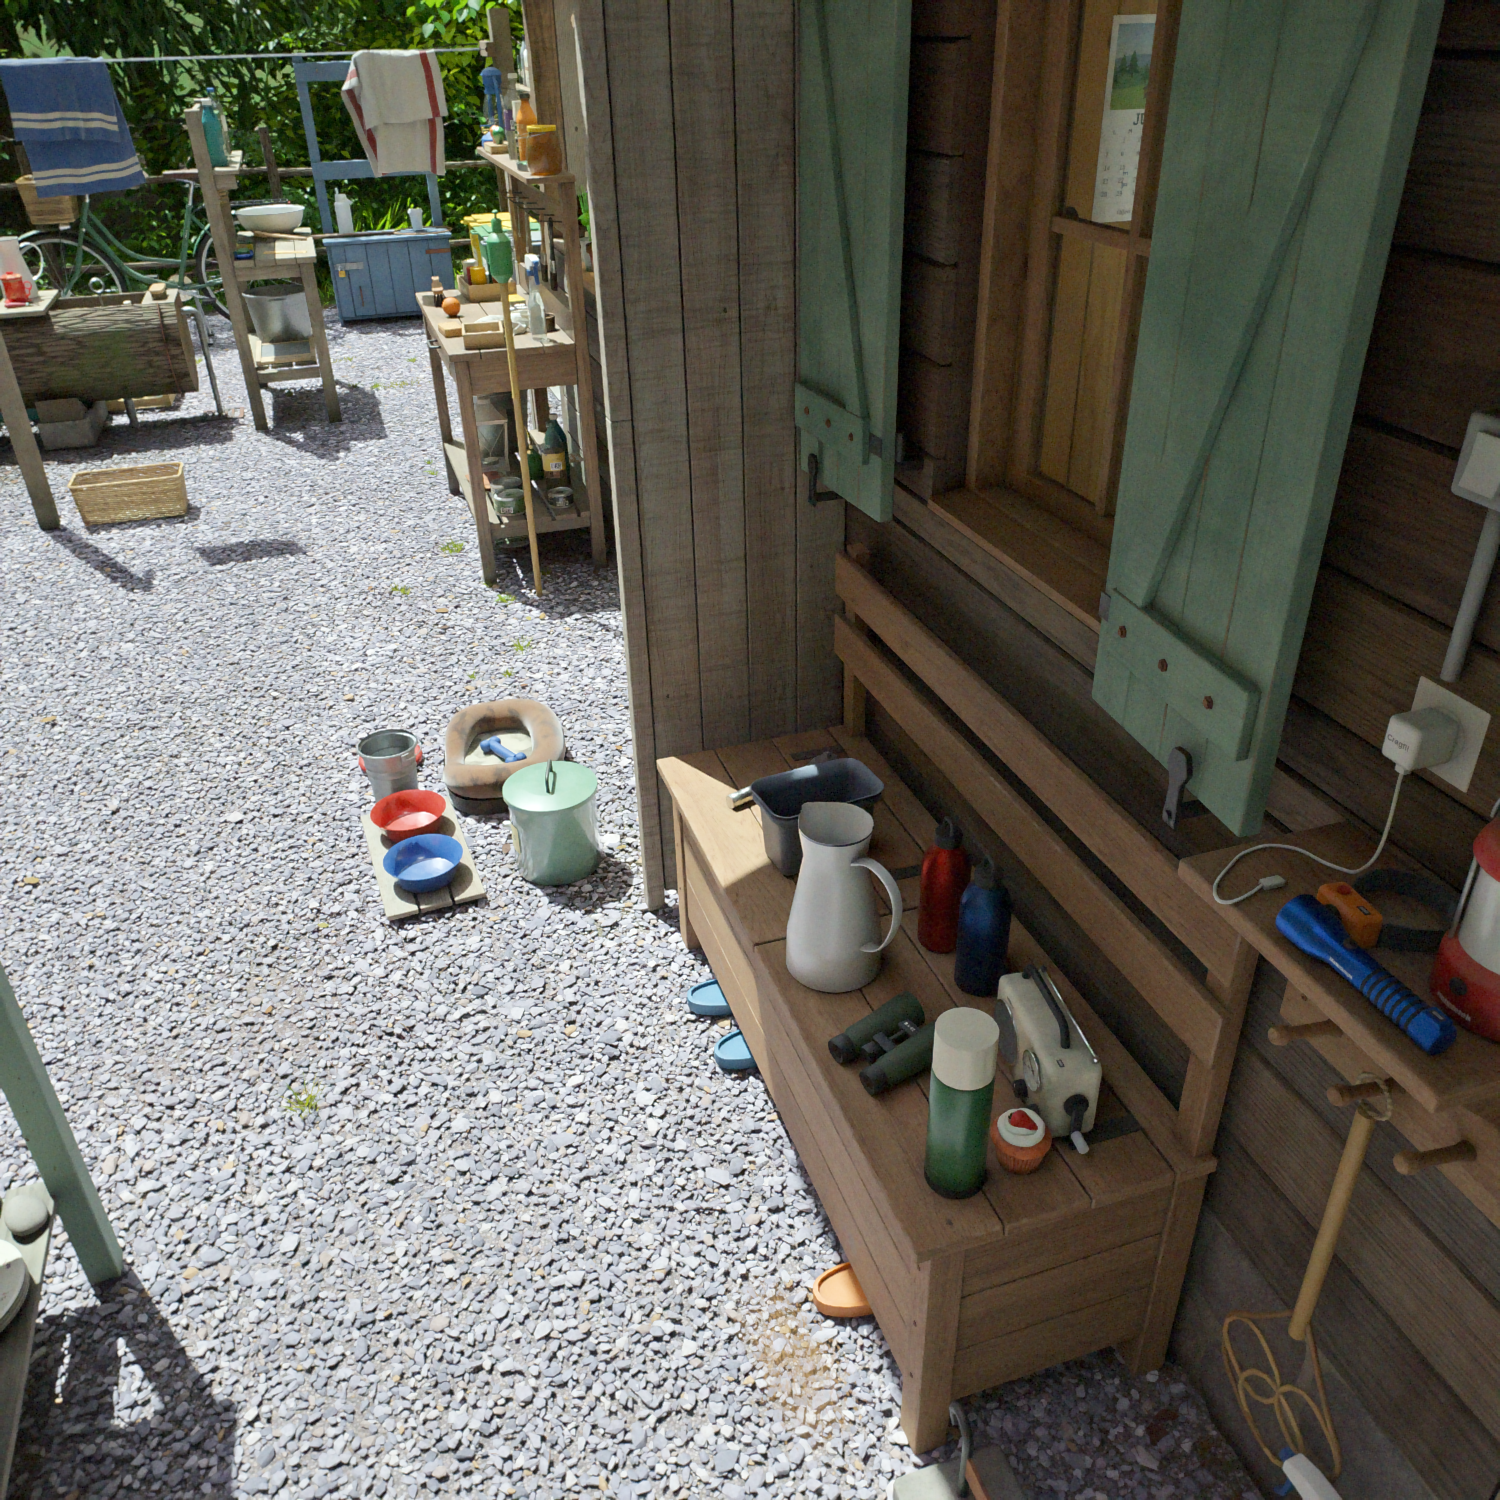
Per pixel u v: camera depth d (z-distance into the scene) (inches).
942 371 79.10
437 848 115.66
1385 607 47.39
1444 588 44.59
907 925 79.90
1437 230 42.26
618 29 77.06
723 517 94.88
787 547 97.83
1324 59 39.96
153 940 109.04
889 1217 65.79
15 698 148.10
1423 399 44.03
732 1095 92.09
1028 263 75.70
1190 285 49.62
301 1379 73.25
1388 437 45.77
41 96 173.48
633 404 88.54
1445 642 45.00
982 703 75.31
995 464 81.91
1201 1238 68.54
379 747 126.76
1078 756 71.04
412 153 187.25
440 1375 73.31
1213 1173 65.45
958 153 72.84
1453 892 46.87
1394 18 37.72
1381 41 38.34
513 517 172.21
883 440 81.63
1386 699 48.16
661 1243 81.25
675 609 97.30
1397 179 39.43
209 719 143.11
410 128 185.38
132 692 149.49
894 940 78.64
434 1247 81.12
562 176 151.92
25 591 176.72
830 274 83.33
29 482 192.65
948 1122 59.03
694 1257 80.34
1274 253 43.78
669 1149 87.88
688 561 95.70
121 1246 81.27
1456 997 40.71
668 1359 74.06
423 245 317.23
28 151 176.75
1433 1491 53.65
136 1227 82.54
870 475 84.11
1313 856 49.10
